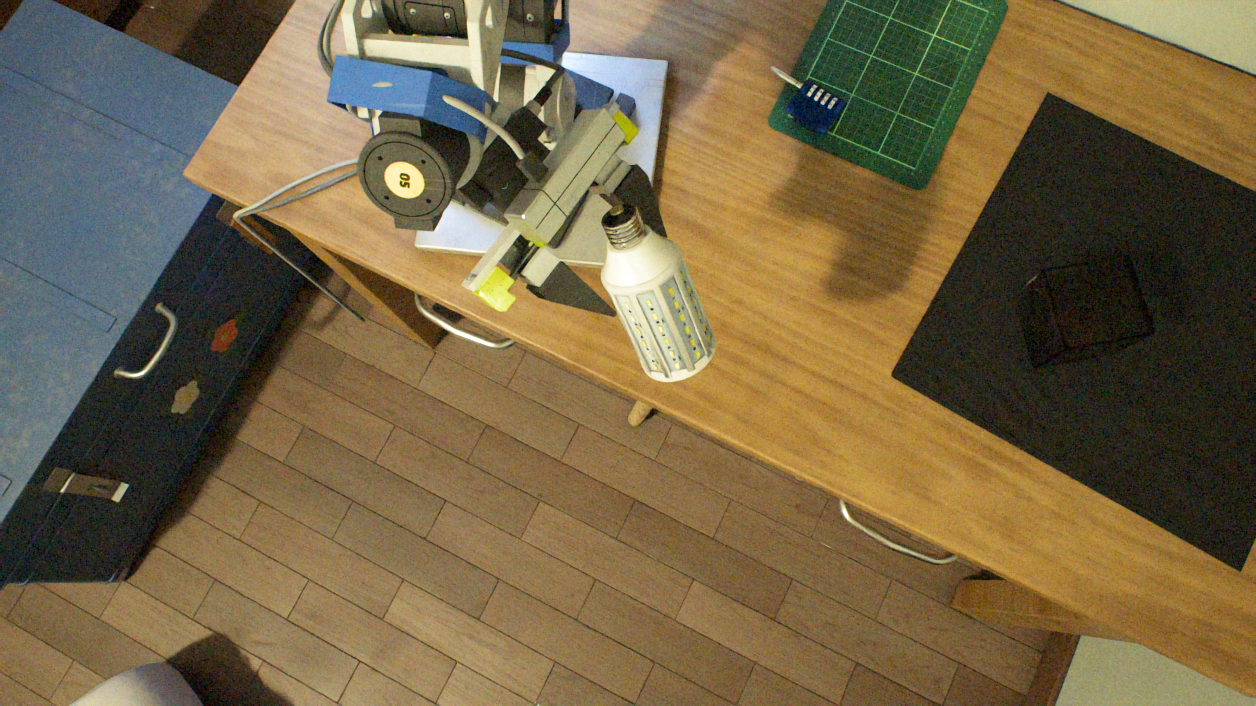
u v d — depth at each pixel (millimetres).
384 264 924
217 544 1600
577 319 901
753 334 889
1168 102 930
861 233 910
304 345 1684
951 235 905
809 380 876
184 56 1848
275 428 1647
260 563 1588
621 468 1602
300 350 1682
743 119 947
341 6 615
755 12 977
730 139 942
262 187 952
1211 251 888
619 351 891
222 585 1582
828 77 951
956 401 863
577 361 890
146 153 1366
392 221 936
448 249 912
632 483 1594
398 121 504
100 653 1563
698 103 953
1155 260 889
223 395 1613
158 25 1869
